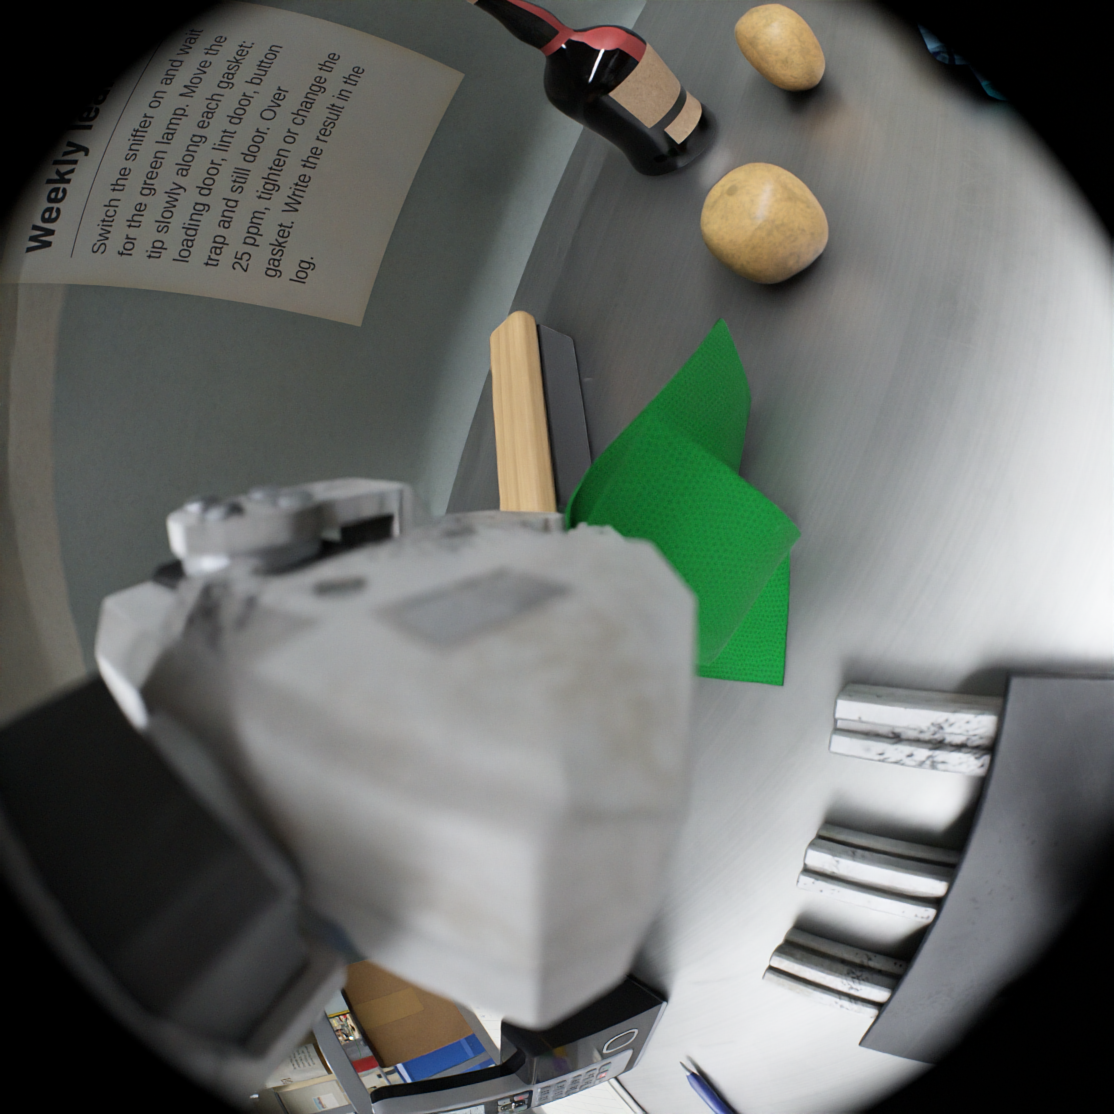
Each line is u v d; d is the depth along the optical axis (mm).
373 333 275
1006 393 85
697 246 177
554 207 265
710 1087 119
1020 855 54
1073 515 69
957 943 59
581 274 241
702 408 134
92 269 133
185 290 182
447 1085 119
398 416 318
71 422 168
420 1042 389
